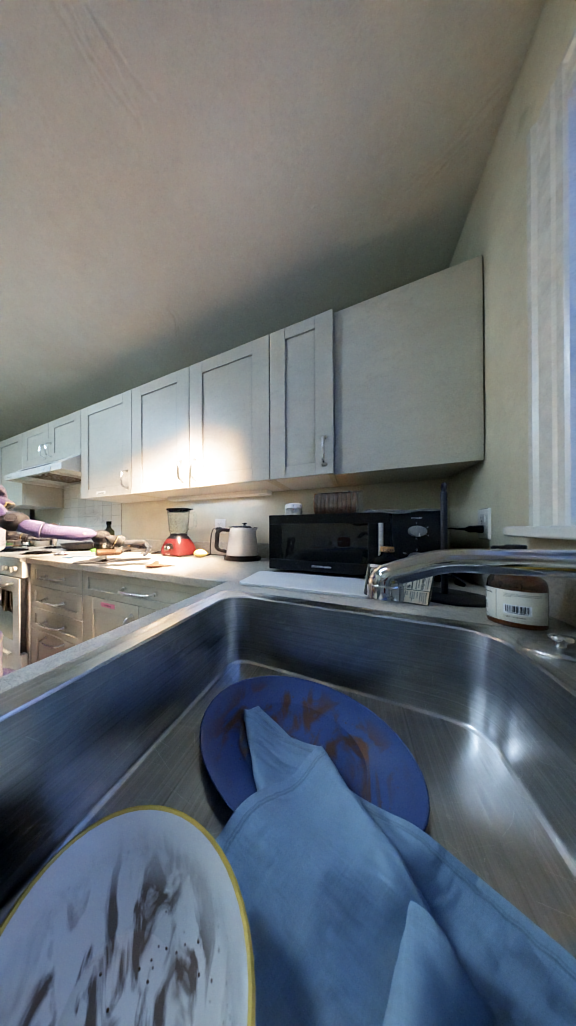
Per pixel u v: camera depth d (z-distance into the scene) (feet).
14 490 6.758
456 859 0.679
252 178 2.321
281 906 0.604
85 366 5.010
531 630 1.205
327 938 0.556
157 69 1.769
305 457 2.995
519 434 1.797
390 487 3.429
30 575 4.409
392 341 2.608
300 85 1.834
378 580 0.641
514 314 1.847
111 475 4.763
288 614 1.669
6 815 0.648
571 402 1.311
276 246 2.882
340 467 2.851
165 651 1.214
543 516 1.488
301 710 1.280
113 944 0.560
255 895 0.633
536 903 0.630
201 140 2.093
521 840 0.756
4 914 0.613
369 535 2.430
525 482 1.737
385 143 2.111
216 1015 0.459
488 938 0.572
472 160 2.210
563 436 1.339
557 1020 0.479
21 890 0.652
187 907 0.592
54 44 1.677
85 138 2.081
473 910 0.606
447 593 1.821
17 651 4.293
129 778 0.946
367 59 1.732
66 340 4.316
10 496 6.876
